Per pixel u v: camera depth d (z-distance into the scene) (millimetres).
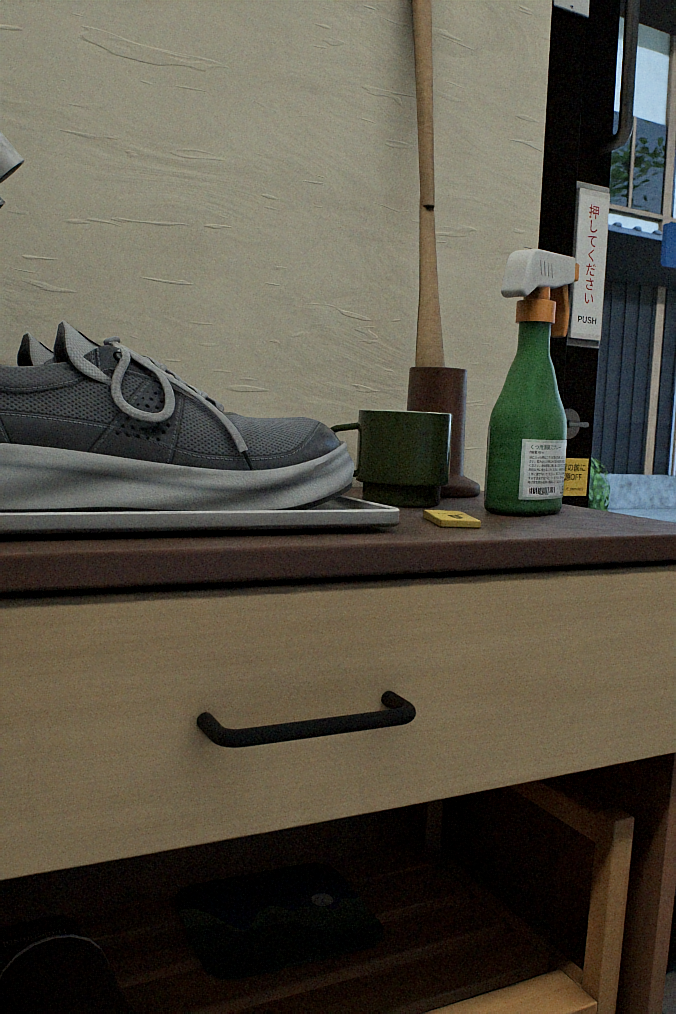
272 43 859
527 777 600
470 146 977
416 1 903
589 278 1095
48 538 480
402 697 545
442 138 959
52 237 785
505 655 579
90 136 791
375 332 947
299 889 847
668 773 698
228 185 855
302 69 876
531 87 1006
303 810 521
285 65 868
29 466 493
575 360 1116
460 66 960
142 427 520
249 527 521
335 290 920
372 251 935
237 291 871
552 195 1042
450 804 986
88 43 780
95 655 453
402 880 879
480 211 992
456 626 558
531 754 599
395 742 546
